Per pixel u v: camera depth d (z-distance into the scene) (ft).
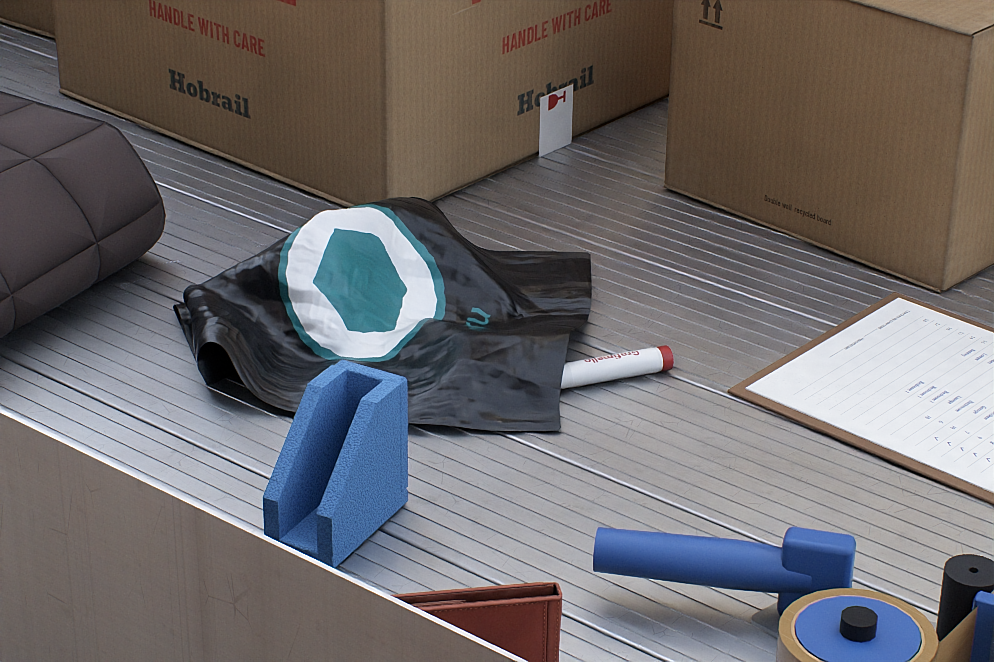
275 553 3.432
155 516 3.600
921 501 5.063
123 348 5.663
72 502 3.738
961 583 4.428
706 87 6.349
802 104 6.114
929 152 5.863
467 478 5.120
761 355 5.680
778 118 6.193
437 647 3.266
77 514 3.742
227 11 6.494
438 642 3.260
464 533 4.914
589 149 6.863
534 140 6.752
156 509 3.591
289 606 3.459
